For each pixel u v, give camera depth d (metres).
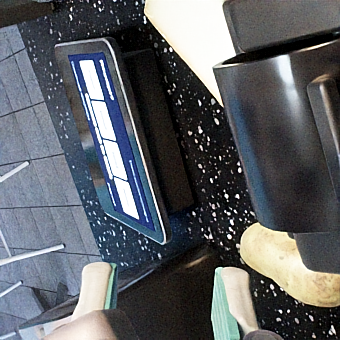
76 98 0.742
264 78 0.336
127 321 0.154
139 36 0.649
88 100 0.703
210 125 0.612
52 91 0.827
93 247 2.832
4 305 4.053
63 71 0.753
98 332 0.136
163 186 0.646
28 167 3.076
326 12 0.313
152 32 0.631
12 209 3.410
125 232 0.804
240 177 0.604
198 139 0.632
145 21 0.634
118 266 0.849
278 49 0.429
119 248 0.830
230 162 0.607
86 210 0.865
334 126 0.315
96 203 0.837
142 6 0.630
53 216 3.044
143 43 0.648
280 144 0.342
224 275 0.286
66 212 2.922
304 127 0.332
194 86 0.610
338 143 0.317
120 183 0.696
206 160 0.634
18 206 3.334
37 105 2.788
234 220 0.632
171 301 0.632
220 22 0.536
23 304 3.776
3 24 0.724
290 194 0.348
